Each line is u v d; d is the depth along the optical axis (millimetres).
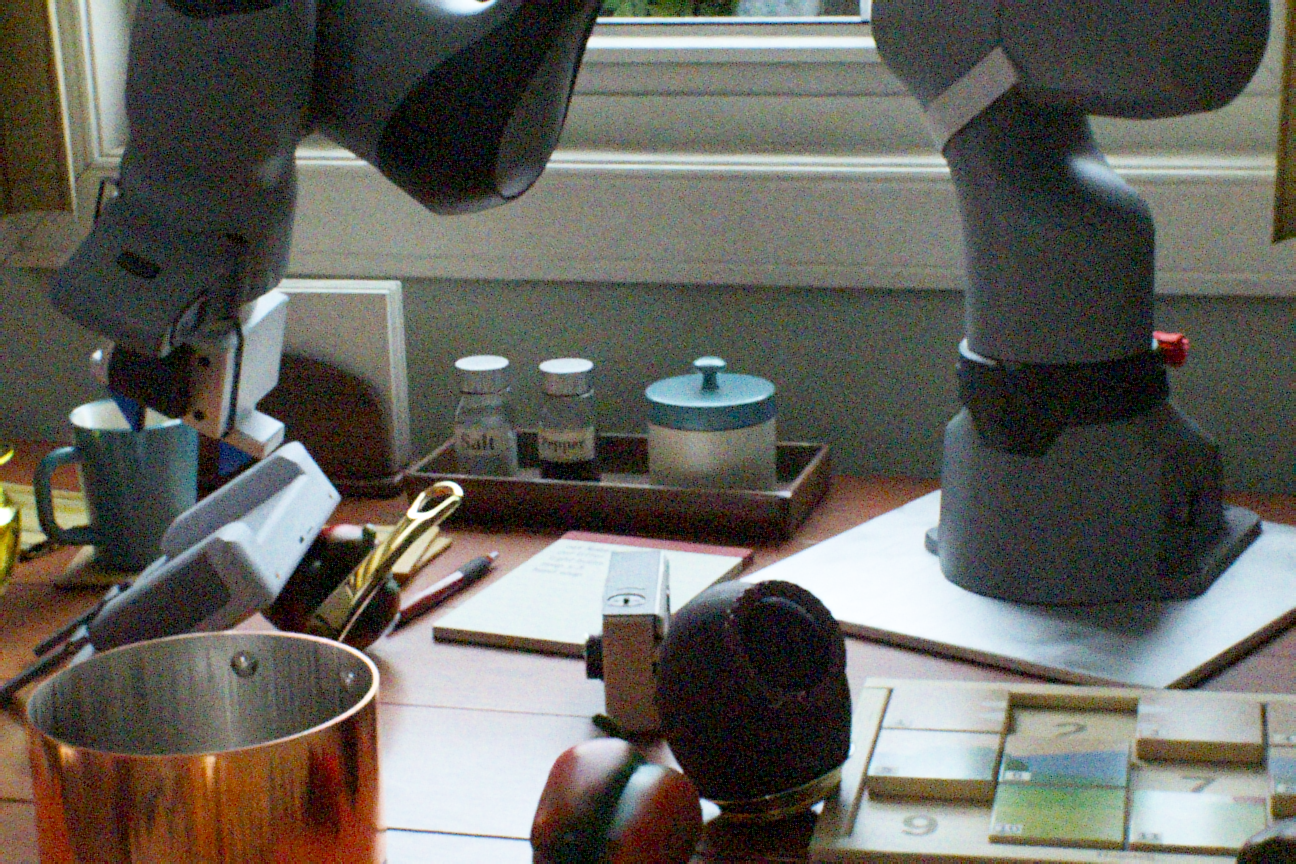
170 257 1341
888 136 2009
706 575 1697
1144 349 1618
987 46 1575
